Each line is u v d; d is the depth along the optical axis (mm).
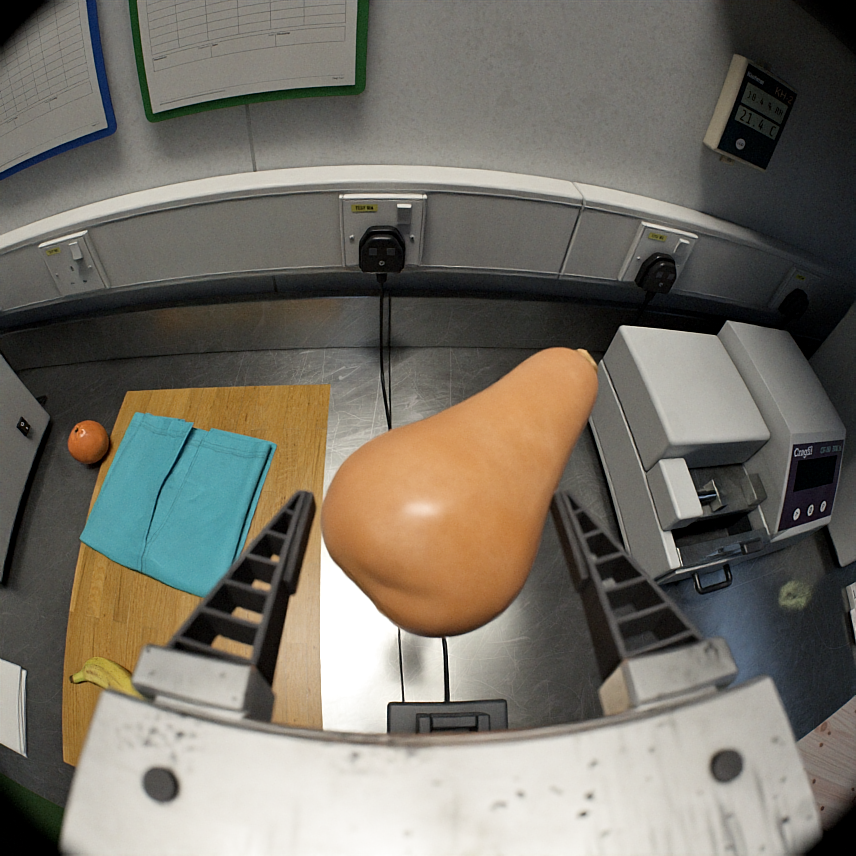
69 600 331
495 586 104
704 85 295
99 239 354
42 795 180
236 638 85
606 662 79
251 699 64
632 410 419
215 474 438
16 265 338
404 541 98
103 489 401
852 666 326
